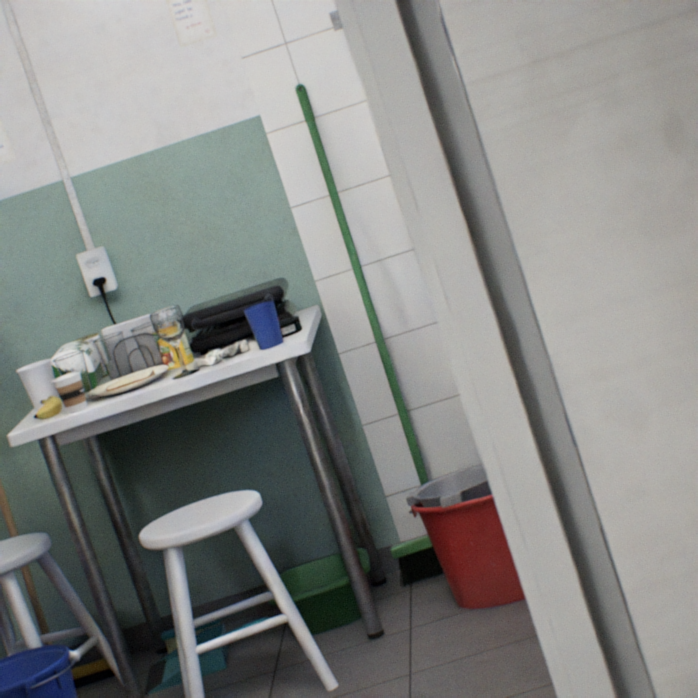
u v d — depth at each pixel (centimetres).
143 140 524.3
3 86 523.2
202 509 469.8
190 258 528.7
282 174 523.8
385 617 500.2
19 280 531.0
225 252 528.2
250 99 521.8
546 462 156.9
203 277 529.4
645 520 147.6
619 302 145.1
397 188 146.7
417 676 447.2
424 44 152.2
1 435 537.7
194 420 535.5
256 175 524.8
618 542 147.9
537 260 144.8
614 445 146.8
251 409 534.6
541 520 146.8
